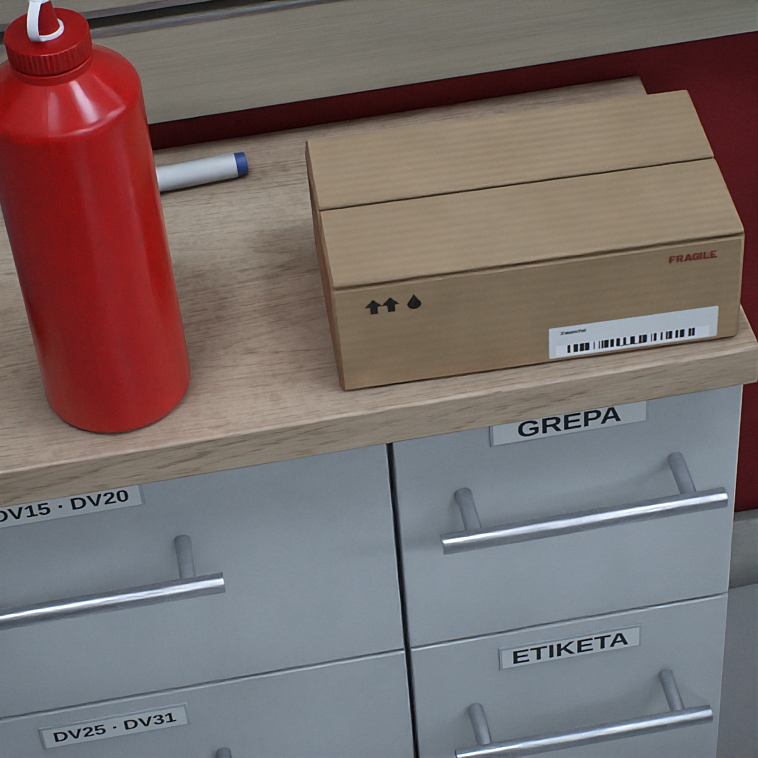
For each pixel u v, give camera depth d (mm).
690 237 1149
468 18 1317
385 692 1385
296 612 1317
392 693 1387
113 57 1072
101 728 1360
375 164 1212
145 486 1221
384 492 1258
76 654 1310
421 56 1331
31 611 1217
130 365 1149
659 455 1275
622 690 1425
